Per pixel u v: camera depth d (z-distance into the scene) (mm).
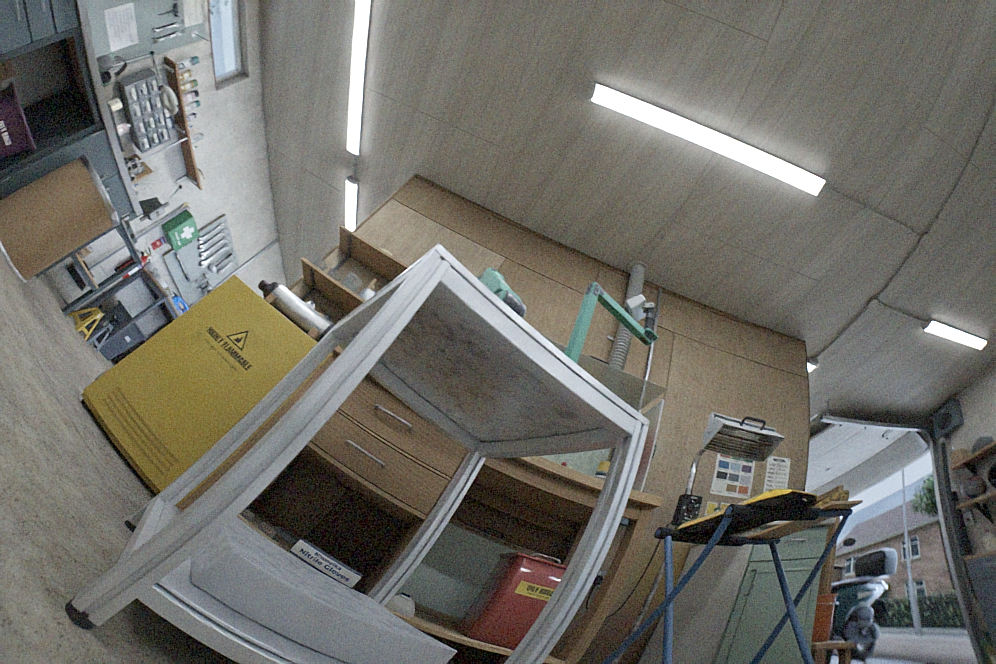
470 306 619
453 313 710
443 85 2667
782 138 1700
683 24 1805
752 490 1035
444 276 636
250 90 3593
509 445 812
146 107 2585
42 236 1232
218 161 3505
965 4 819
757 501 506
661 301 2261
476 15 2366
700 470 1236
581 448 647
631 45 1980
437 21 2512
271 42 3415
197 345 1202
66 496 243
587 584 300
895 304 1406
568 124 2324
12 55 1225
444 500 749
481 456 876
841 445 1619
